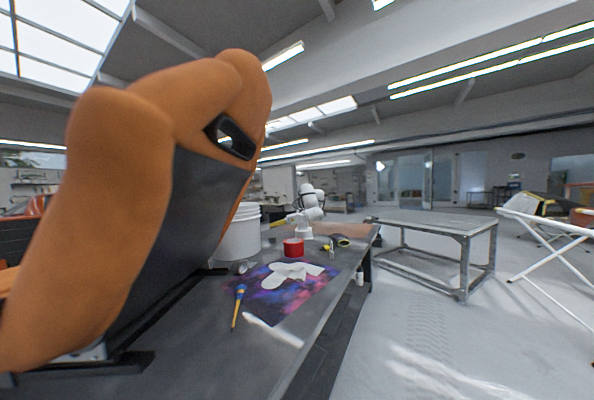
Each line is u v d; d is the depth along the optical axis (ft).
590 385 2.485
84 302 0.881
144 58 9.693
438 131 17.202
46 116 15.225
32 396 0.982
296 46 5.954
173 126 0.812
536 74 12.470
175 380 1.038
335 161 35.147
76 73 10.895
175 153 0.899
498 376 2.642
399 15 5.938
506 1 4.689
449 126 16.720
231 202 2.092
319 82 7.745
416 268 6.135
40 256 0.837
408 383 2.593
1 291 1.291
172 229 1.196
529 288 4.766
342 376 2.722
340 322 3.379
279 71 8.773
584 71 12.067
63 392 0.996
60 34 8.369
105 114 0.675
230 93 1.071
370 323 3.752
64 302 0.855
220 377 1.046
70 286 0.849
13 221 5.237
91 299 0.889
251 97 1.324
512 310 3.979
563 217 7.242
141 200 0.855
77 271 0.846
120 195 0.811
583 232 2.832
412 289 4.914
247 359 1.151
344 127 22.086
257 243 3.066
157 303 1.774
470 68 12.066
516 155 17.883
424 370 2.766
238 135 1.612
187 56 9.662
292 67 8.356
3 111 13.602
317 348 2.832
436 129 17.263
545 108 13.593
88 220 0.821
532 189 17.662
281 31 8.342
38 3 7.062
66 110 15.184
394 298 4.552
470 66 11.858
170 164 0.896
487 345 3.150
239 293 1.790
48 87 12.043
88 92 0.672
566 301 4.208
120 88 11.556
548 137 16.703
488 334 3.376
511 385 2.520
